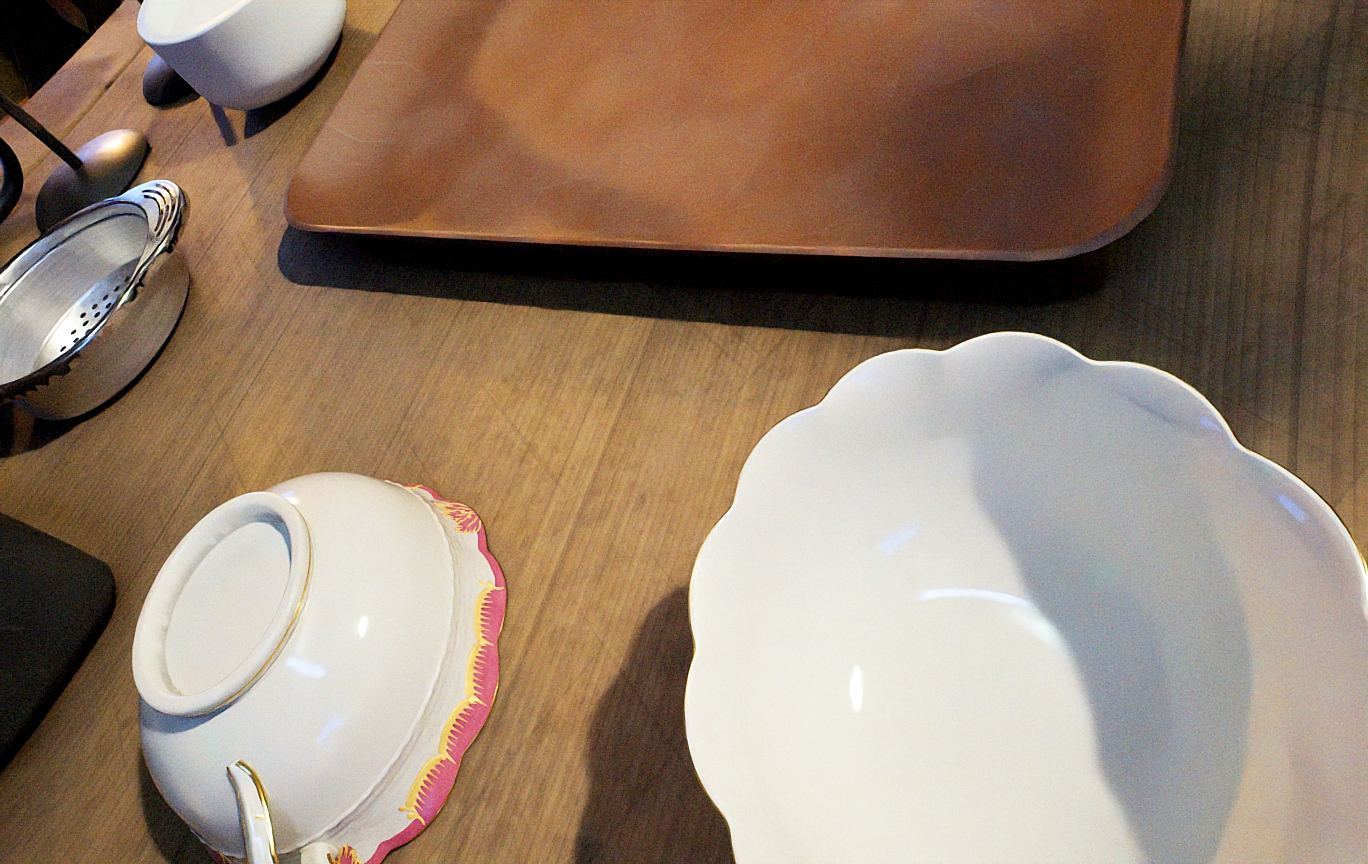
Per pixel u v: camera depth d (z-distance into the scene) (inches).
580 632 8.50
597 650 8.33
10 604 9.88
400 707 7.74
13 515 12.98
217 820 7.48
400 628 7.81
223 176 16.14
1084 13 10.00
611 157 11.92
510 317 11.26
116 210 14.65
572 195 11.81
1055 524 6.60
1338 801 4.57
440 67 14.90
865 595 7.03
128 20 22.05
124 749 9.90
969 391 6.39
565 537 9.15
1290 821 4.84
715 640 5.97
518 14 14.84
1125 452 5.96
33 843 9.69
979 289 8.82
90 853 9.34
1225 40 9.28
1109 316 8.15
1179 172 8.66
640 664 8.09
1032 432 6.40
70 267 15.10
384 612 7.77
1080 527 6.48
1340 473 6.80
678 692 7.82
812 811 6.05
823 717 6.63
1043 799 6.07
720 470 8.85
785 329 9.48
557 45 13.88
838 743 6.55
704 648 5.84
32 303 14.84
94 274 15.37
